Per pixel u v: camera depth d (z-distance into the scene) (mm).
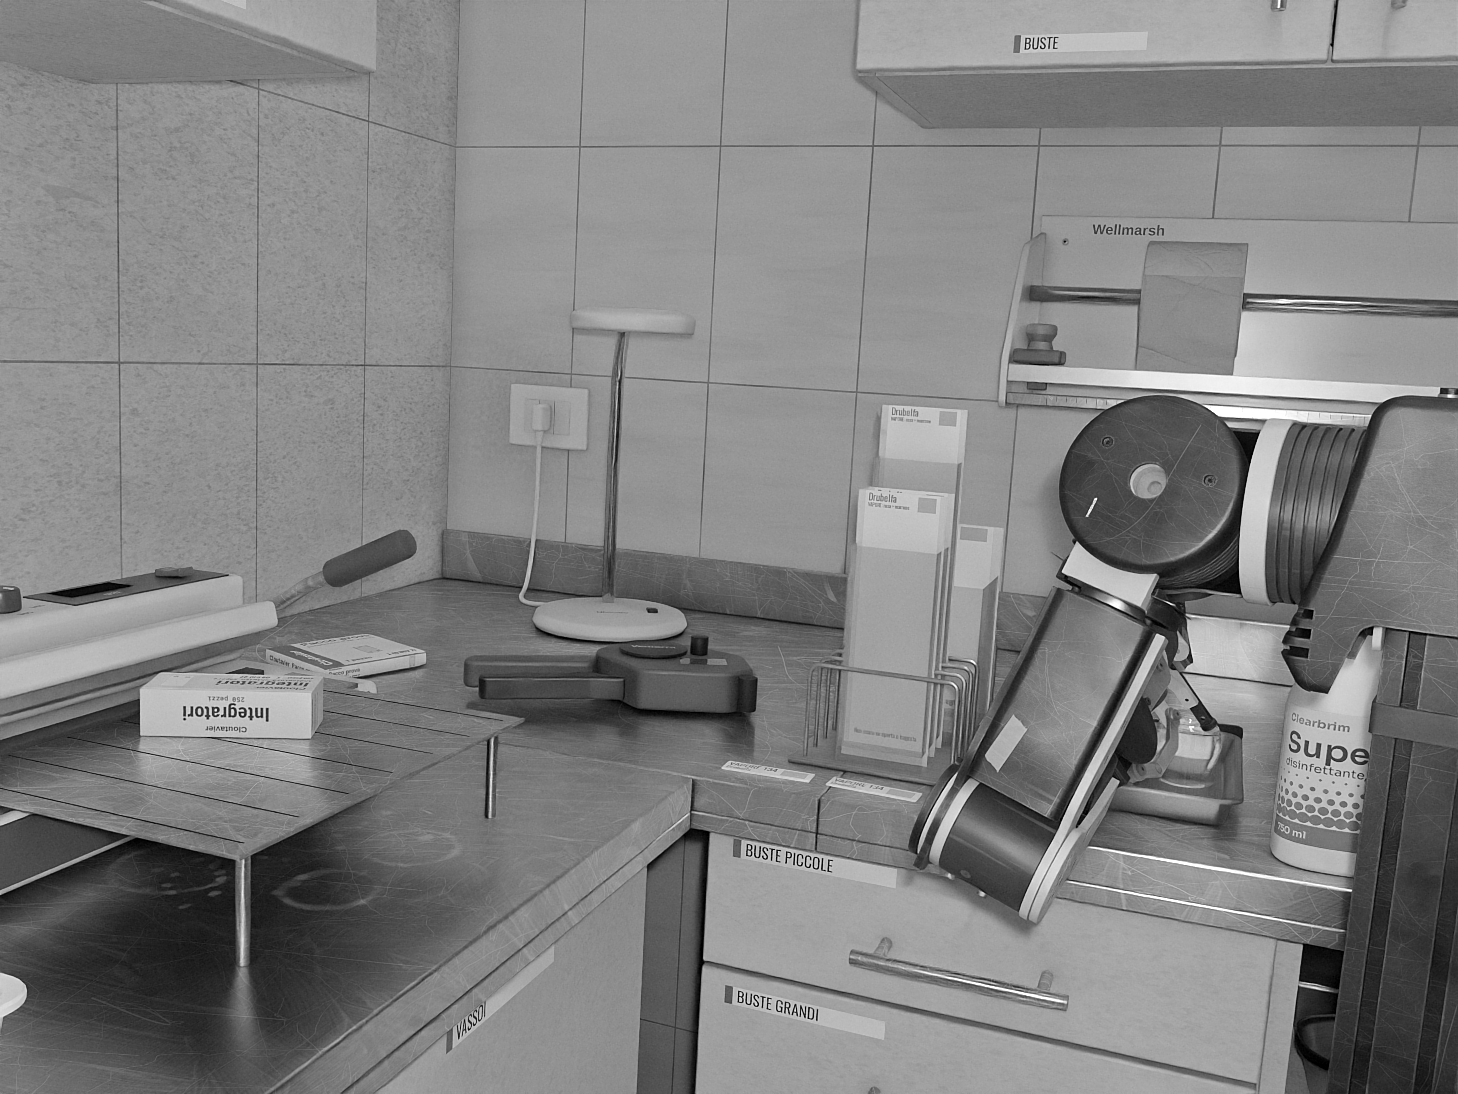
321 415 1604
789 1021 1108
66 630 945
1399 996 689
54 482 1244
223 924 764
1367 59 1138
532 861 881
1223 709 1381
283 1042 641
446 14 1764
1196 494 705
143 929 752
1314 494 674
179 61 1109
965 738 1140
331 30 1065
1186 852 962
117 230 1284
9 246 1173
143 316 1326
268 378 1508
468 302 1838
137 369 1325
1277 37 1158
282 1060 625
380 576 1752
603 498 1798
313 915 782
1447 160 1400
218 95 1391
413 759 855
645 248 1735
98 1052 623
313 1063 628
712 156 1688
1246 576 701
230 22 965
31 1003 664
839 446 1672
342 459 1651
